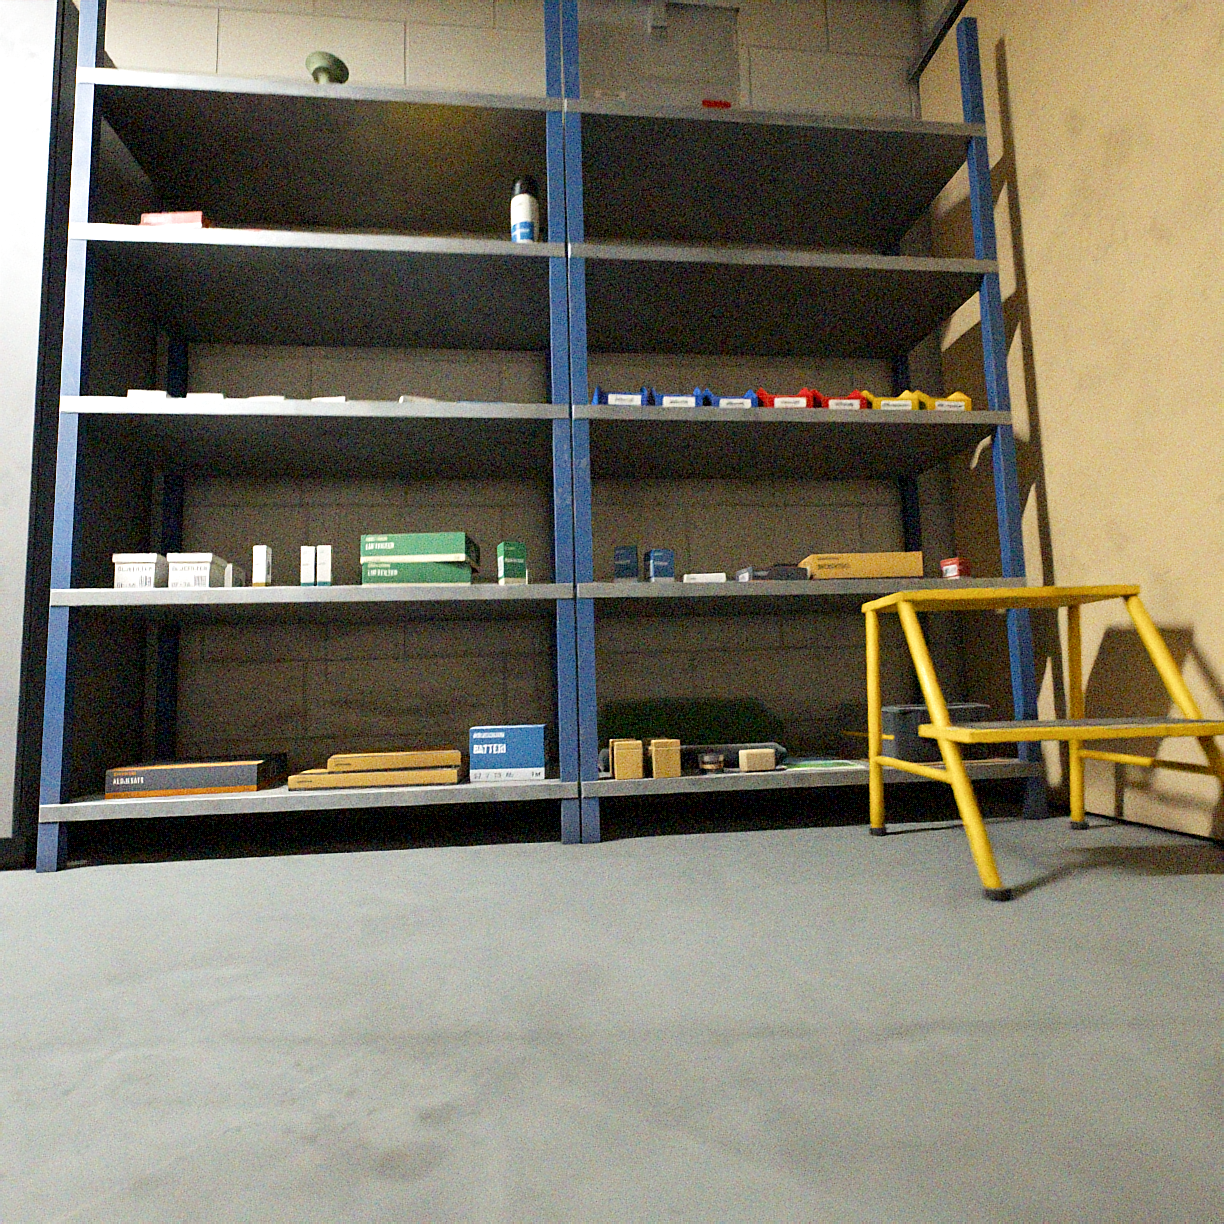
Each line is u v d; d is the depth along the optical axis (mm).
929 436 1706
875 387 2098
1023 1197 426
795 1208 422
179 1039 656
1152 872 1110
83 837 1554
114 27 1963
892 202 1938
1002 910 950
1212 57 1244
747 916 956
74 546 1400
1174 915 911
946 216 2031
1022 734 1045
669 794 1909
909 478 2042
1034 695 1577
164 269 1567
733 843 1399
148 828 1757
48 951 901
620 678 1927
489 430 1583
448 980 773
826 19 2209
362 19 2044
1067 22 1571
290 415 1466
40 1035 672
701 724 1731
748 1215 418
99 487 1618
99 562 1613
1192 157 1284
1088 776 1549
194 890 1170
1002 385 1648
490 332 1883
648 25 1723
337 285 1647
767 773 1498
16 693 1357
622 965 800
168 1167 476
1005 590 1269
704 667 1955
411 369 1953
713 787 1476
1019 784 1769
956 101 1975
